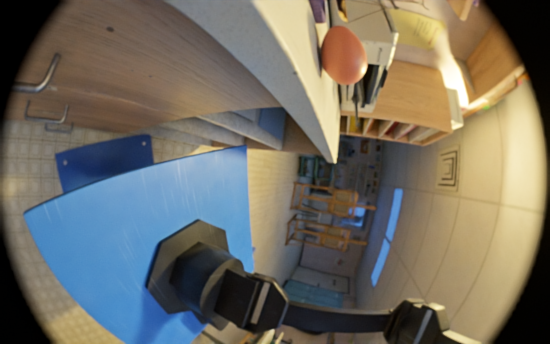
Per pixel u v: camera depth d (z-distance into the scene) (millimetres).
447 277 729
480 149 581
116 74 92
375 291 2509
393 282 1901
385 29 209
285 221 3183
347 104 579
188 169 238
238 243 402
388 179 3687
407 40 403
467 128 748
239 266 264
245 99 179
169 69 107
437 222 1227
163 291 184
